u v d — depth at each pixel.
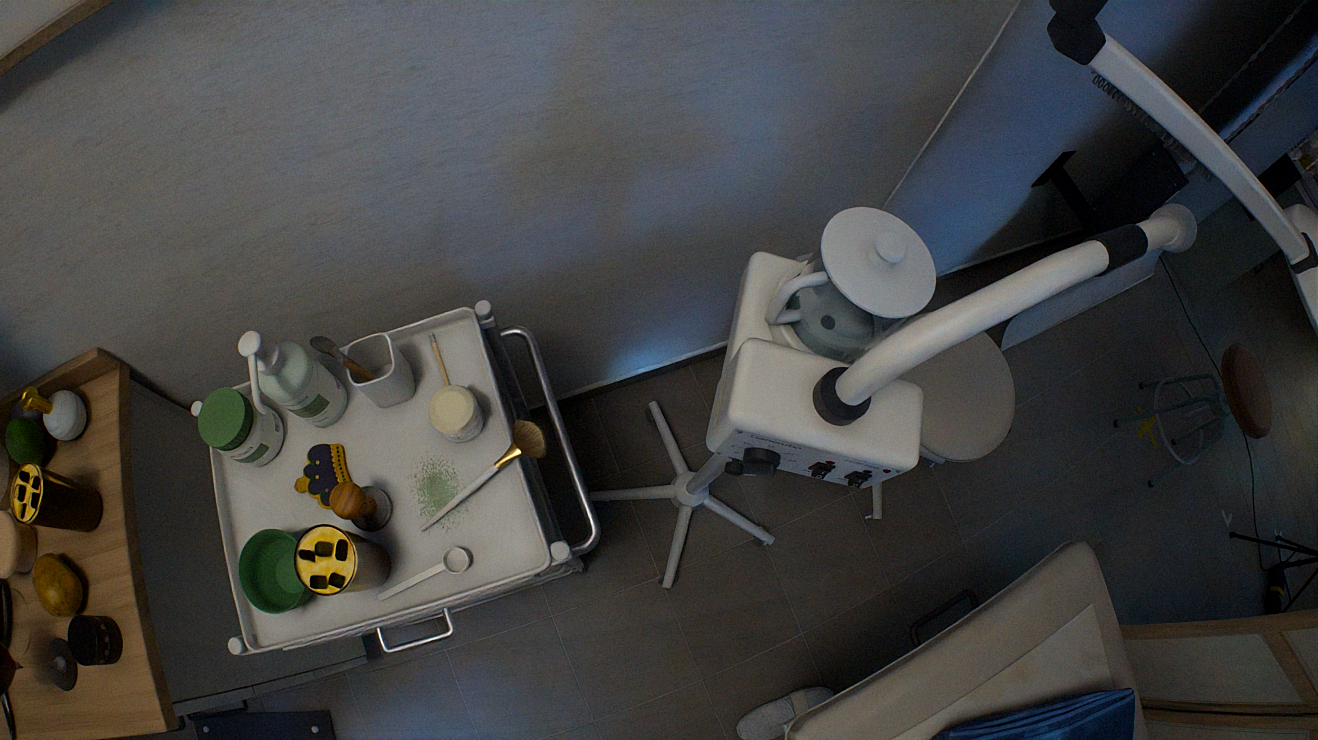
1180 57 0.866
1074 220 1.855
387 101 0.476
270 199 0.509
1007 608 0.779
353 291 0.726
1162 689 0.913
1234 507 1.689
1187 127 0.276
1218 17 0.724
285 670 0.772
